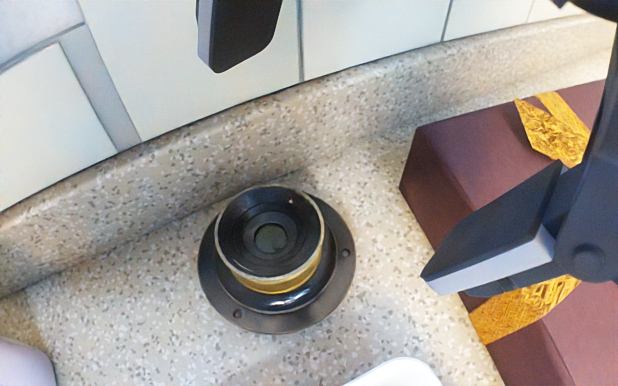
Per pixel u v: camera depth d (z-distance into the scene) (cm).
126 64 13.1
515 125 18.0
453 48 21.9
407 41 20.3
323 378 16.1
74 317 17.2
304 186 22.8
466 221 8.5
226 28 7.8
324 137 22.2
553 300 12.2
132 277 19.0
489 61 24.6
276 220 17.2
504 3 21.4
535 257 5.1
